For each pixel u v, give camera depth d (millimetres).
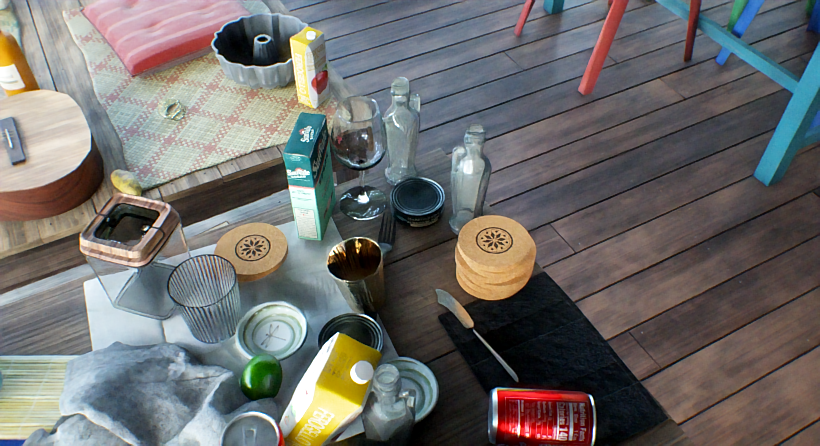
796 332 1848
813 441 1644
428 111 2475
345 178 1838
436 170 1189
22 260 1540
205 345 956
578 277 1974
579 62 2670
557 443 814
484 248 976
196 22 1962
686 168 2274
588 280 1967
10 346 957
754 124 2420
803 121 2025
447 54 2710
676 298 1924
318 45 1697
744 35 2789
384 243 1076
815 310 1895
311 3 2965
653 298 1925
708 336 1841
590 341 954
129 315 990
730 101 2506
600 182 2231
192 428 802
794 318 1878
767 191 2200
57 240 1549
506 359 936
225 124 1770
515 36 2792
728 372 1768
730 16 2665
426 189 1116
